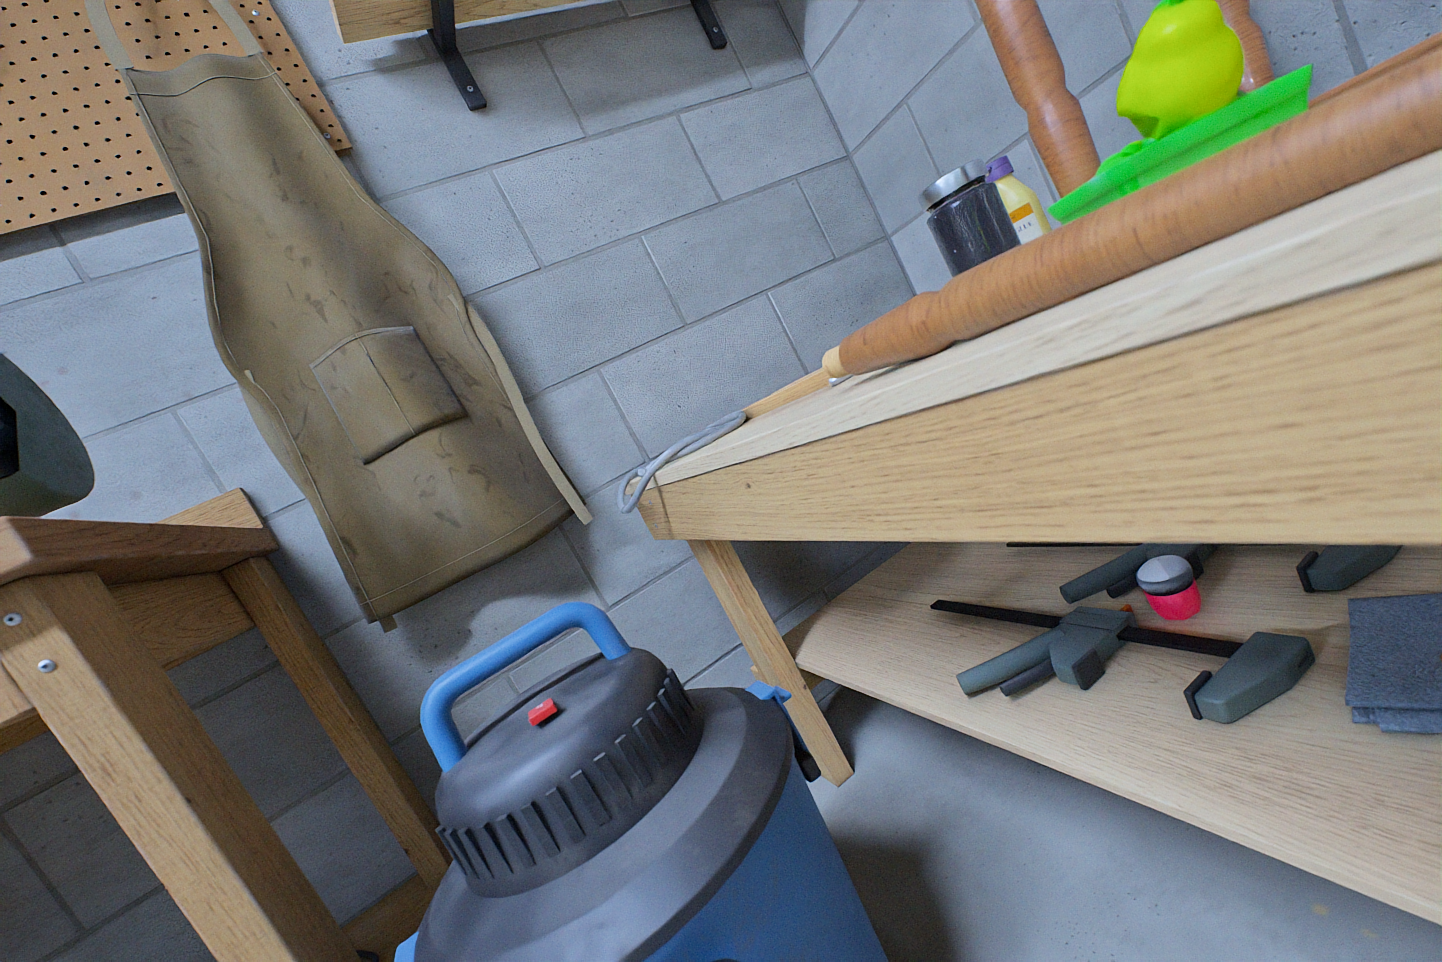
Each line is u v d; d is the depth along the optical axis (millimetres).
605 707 461
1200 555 712
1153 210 269
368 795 919
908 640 896
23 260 882
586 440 1167
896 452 399
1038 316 330
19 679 448
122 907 871
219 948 479
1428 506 193
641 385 1215
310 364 953
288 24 1029
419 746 1023
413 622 1033
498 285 1128
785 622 1296
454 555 1019
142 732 476
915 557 1183
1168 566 637
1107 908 641
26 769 844
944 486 377
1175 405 240
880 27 1229
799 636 1104
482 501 988
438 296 1029
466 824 433
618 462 1187
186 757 508
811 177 1405
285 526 975
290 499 980
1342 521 213
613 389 1194
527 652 513
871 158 1403
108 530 542
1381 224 170
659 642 1191
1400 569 569
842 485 474
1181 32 303
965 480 359
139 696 496
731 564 982
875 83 1300
